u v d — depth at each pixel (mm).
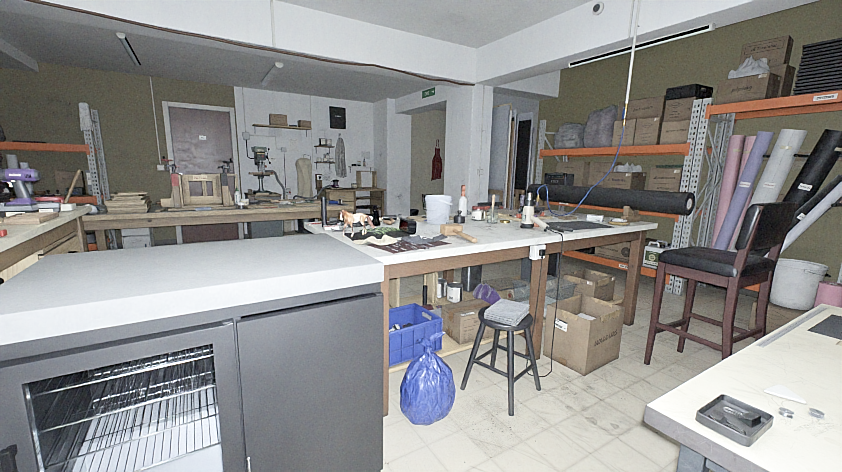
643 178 4212
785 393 783
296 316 1079
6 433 788
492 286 3172
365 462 1301
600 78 4832
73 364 826
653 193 2632
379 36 3854
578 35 3340
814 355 964
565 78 5276
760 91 3082
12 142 4107
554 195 3329
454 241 1957
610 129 4280
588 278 3088
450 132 5101
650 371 2272
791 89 3334
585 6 3262
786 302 2771
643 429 1763
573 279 2864
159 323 920
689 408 735
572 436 1704
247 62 4309
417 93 5761
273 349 1059
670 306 3376
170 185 5428
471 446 1630
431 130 7595
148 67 4652
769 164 3212
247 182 5954
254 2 3224
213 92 5514
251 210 3530
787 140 3097
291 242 1497
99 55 4188
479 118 4751
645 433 1736
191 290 923
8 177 1641
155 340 901
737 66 3639
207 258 1221
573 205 4623
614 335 2338
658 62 4232
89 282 959
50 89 4633
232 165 5804
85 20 2846
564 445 1648
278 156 6133
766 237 1912
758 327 2117
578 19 3328
